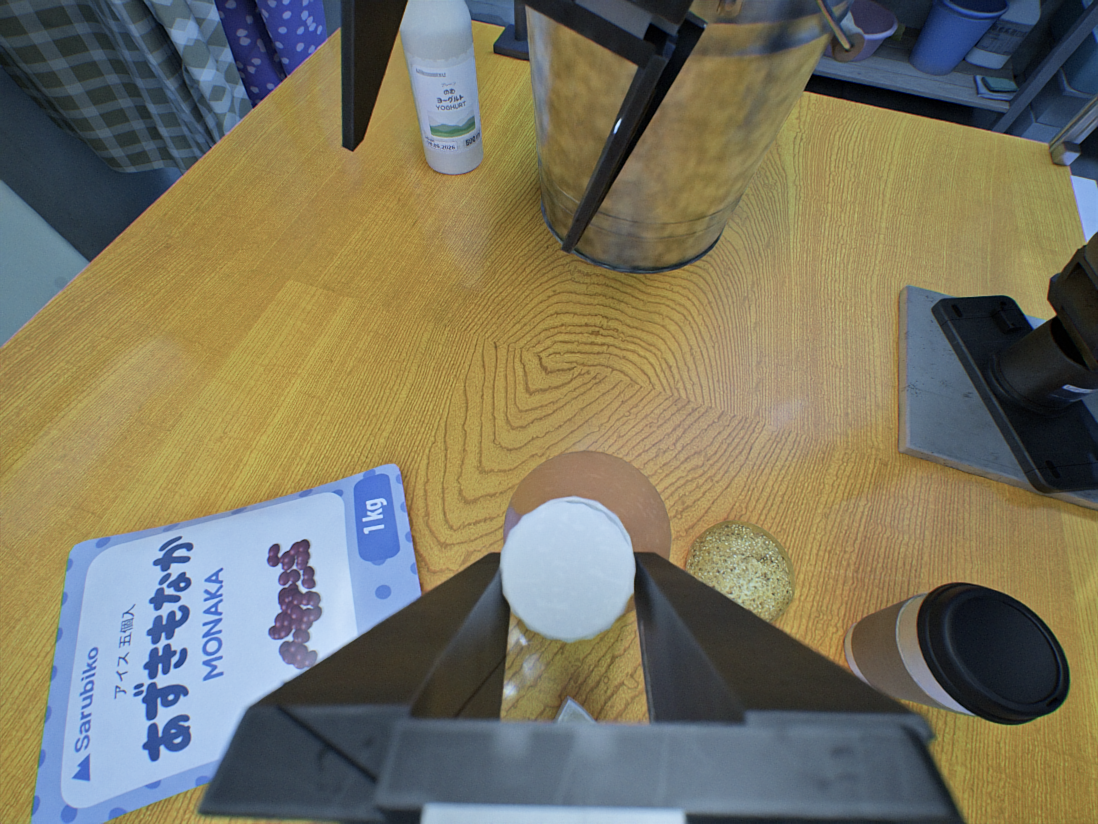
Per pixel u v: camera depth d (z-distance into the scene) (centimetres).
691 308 48.0
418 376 43.6
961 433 41.0
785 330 47.1
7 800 29.2
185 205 52.7
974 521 38.8
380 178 55.5
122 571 31.5
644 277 49.7
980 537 38.3
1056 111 190.2
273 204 53.1
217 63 72.0
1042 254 52.8
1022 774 31.2
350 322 46.1
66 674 29.6
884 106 221.0
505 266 49.9
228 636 29.1
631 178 39.8
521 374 44.0
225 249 49.9
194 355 44.0
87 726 27.8
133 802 27.0
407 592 32.5
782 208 55.1
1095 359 35.4
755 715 5.3
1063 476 38.3
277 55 88.0
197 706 27.7
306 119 60.1
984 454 40.1
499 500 38.6
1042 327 38.8
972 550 37.8
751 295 49.0
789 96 36.1
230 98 74.1
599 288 48.9
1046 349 37.9
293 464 39.5
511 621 34.5
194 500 37.9
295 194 53.9
